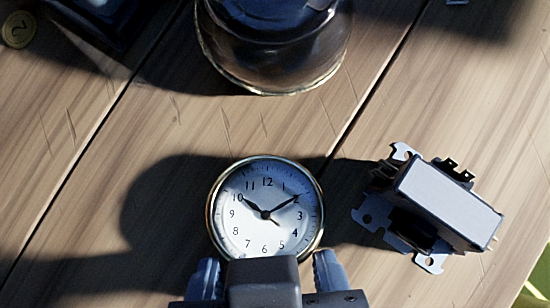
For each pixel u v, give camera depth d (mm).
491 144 304
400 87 311
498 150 303
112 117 316
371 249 300
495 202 300
